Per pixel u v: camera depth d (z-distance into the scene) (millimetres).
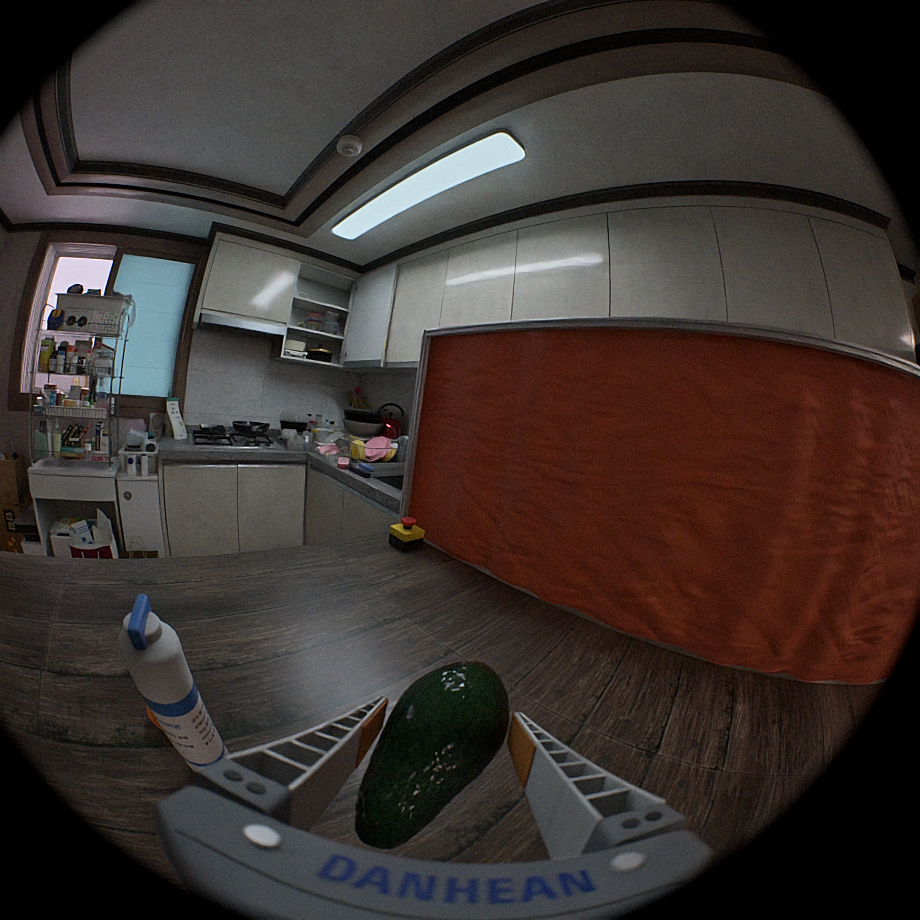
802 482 274
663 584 453
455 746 97
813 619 194
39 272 768
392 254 1961
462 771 89
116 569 391
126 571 403
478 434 790
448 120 747
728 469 391
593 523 579
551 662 419
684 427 452
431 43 434
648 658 393
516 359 729
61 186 467
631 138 615
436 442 902
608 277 1022
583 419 600
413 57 497
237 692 270
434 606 578
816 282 409
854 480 180
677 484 456
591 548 578
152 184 865
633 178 813
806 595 222
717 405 409
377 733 109
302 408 2459
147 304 1500
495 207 1290
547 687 361
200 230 1494
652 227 865
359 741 83
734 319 688
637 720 259
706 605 384
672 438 469
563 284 1163
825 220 284
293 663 358
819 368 247
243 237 1614
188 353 1762
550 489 651
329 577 625
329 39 391
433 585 661
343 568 675
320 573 634
